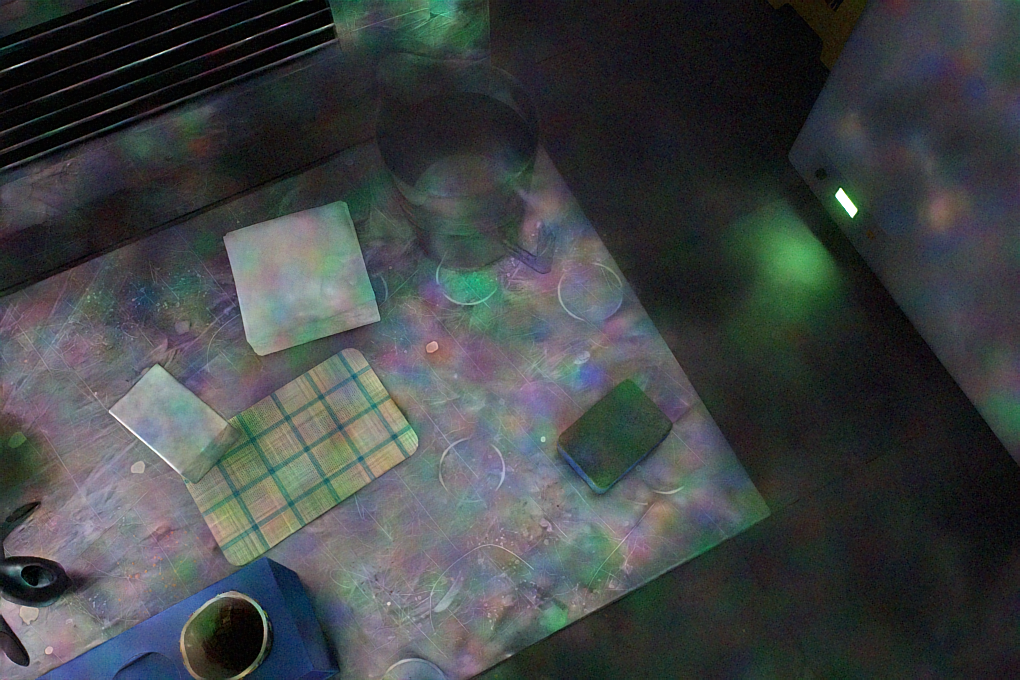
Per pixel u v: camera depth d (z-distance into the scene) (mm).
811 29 2146
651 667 1570
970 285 1565
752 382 1784
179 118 810
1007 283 1478
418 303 876
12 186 785
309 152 976
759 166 1989
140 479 805
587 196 1958
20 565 711
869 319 1839
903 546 1654
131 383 842
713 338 1822
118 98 776
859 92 1615
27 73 710
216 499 796
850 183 1761
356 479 803
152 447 774
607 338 861
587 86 2079
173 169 895
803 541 1657
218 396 837
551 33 2142
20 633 752
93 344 859
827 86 1695
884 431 1743
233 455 812
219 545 780
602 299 877
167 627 654
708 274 1881
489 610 760
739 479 805
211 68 797
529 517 791
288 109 896
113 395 838
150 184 898
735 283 1872
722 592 1621
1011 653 1578
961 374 1699
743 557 1646
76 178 838
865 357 1805
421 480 805
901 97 1519
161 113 810
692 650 1581
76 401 835
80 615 758
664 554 778
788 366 1797
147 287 883
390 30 868
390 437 819
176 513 793
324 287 837
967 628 1595
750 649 1581
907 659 1575
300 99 892
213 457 796
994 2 1258
